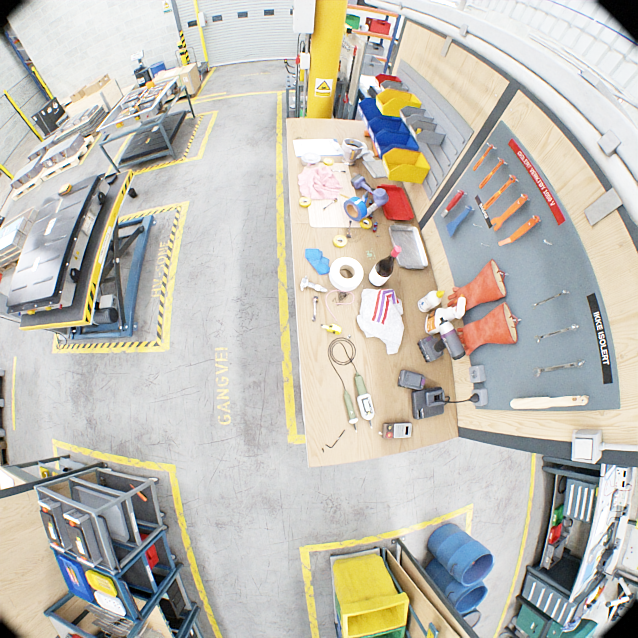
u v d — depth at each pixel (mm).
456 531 1405
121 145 2722
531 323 589
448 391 1059
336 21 851
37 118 2100
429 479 1721
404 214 1318
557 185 399
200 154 2585
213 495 1611
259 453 1744
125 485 1407
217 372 1897
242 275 2131
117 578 633
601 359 323
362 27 1809
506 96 433
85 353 1837
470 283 867
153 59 2966
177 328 1973
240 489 1647
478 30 170
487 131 597
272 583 1373
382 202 1240
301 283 1127
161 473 1619
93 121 2645
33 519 588
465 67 532
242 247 2208
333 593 1314
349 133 1534
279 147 2643
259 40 3206
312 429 992
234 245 2210
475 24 165
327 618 1238
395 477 1727
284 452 1759
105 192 1434
